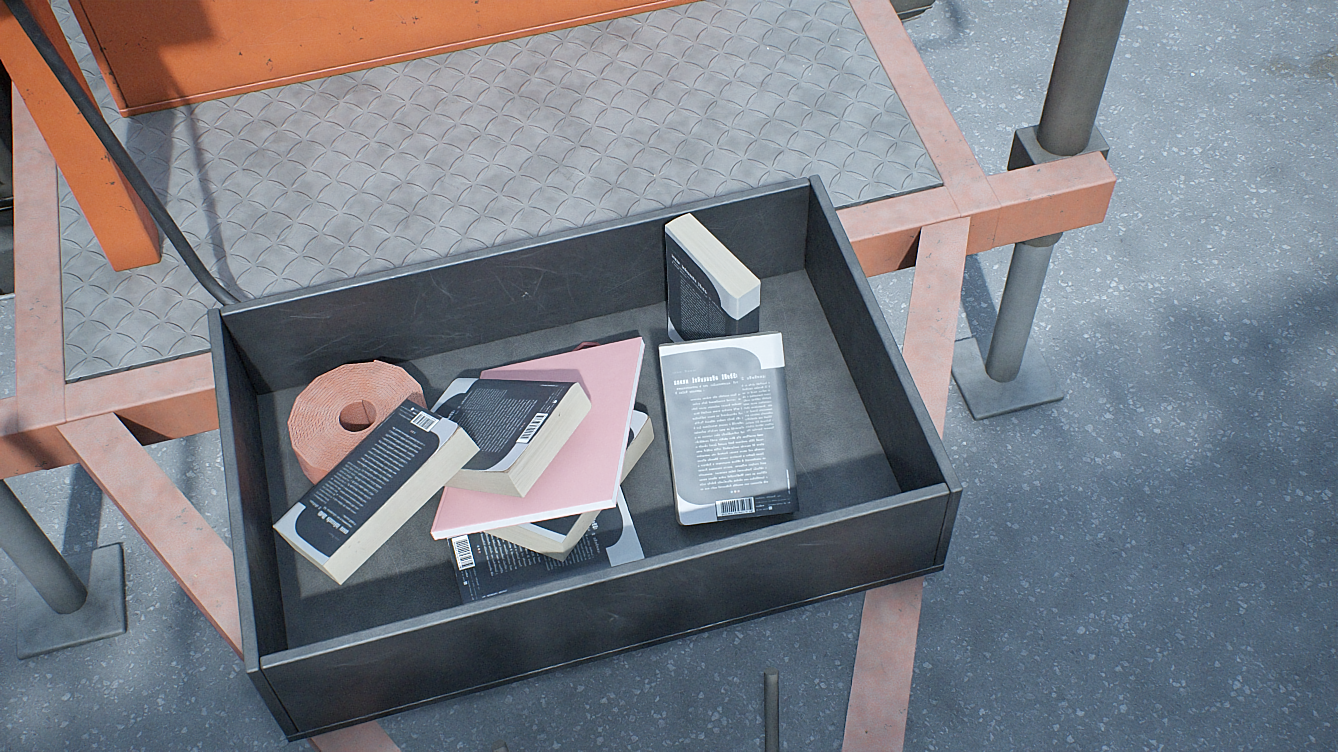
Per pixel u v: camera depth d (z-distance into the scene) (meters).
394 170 1.650
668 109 1.693
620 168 1.641
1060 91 1.573
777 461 1.331
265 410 1.453
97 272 1.575
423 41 1.738
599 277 1.457
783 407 1.326
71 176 1.455
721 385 1.322
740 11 1.789
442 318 1.443
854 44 1.747
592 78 1.728
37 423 1.464
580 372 1.390
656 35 1.768
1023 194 1.601
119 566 1.879
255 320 1.375
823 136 1.659
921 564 1.313
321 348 1.431
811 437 1.412
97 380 1.494
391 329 1.436
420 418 1.313
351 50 1.721
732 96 1.702
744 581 1.248
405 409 1.336
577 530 1.291
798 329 1.490
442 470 1.264
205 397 1.494
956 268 1.548
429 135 1.681
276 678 1.165
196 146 1.683
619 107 1.698
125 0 1.592
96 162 1.449
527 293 1.447
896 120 1.670
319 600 1.327
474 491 1.298
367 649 1.167
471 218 1.604
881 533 1.244
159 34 1.637
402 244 1.585
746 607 1.288
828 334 1.485
